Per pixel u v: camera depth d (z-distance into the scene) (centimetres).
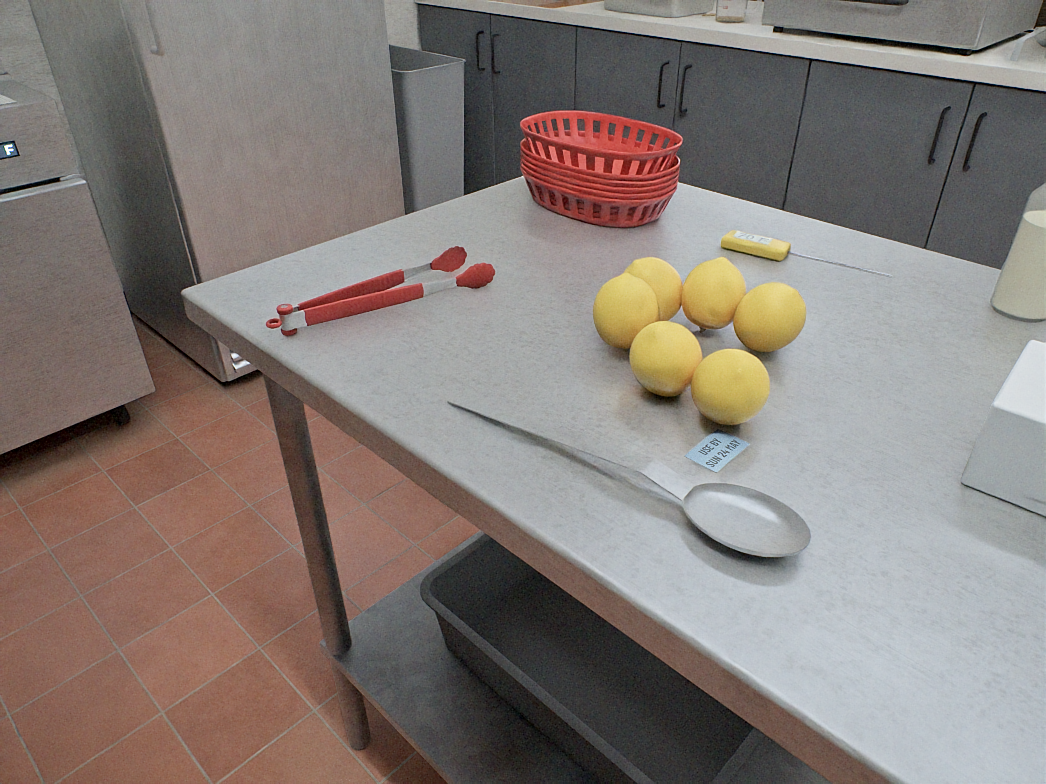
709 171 243.1
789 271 89.4
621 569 50.9
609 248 95.3
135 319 269.3
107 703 143.3
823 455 60.8
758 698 43.9
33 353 181.2
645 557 51.8
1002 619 47.3
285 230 219.0
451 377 70.6
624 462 57.0
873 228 213.8
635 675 117.0
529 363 72.6
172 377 237.6
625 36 244.7
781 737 43.9
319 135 215.1
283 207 215.7
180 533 180.7
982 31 181.9
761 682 43.7
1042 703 42.5
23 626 158.2
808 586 49.6
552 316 80.4
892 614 47.7
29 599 164.2
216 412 221.8
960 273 88.8
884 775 39.4
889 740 40.7
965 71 182.1
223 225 205.0
